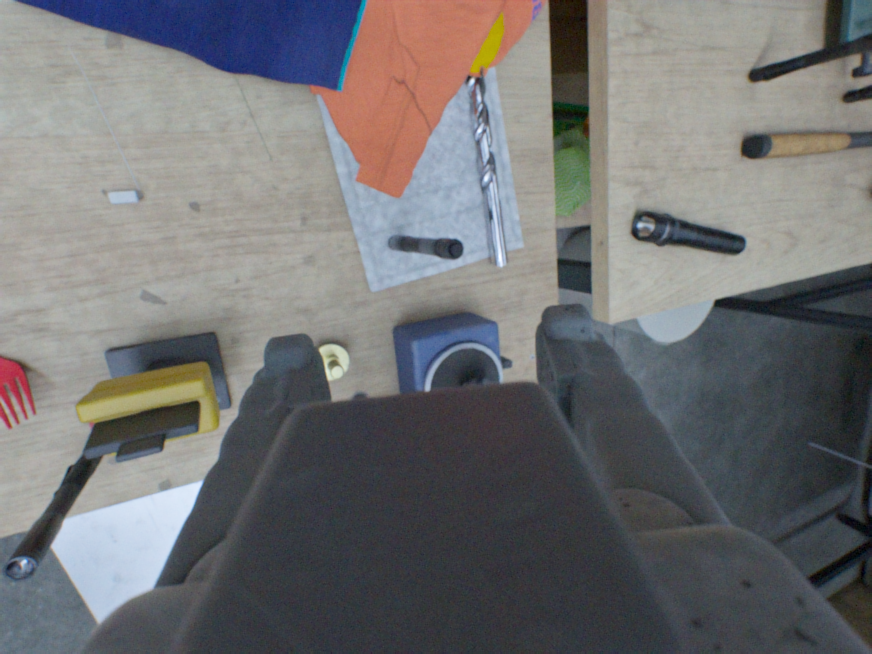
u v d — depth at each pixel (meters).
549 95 0.476
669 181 0.484
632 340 1.610
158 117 0.348
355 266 0.429
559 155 1.110
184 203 0.366
